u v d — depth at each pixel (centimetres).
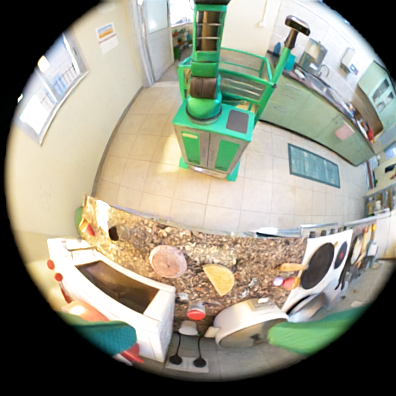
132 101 161.5
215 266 34.3
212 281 32.5
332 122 103.0
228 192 133.5
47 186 37.1
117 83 108.4
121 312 8.7
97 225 36.8
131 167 135.3
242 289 33.9
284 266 30.5
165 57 164.9
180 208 126.6
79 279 9.0
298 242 39.5
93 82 65.3
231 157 82.7
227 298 32.5
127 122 153.3
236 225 124.6
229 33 77.2
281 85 92.9
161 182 132.7
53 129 35.5
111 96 110.2
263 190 135.9
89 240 33.9
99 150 122.3
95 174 121.4
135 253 35.9
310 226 53.6
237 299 32.3
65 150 61.6
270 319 15.6
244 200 132.0
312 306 21.7
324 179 144.7
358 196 142.1
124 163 136.2
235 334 13.3
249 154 146.7
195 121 60.8
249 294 33.1
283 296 31.5
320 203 134.5
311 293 29.2
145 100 166.3
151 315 12.8
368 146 82.8
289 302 29.3
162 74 187.2
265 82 47.6
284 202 133.2
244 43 89.1
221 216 126.6
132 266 34.0
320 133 132.7
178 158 140.9
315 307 19.4
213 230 96.9
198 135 68.7
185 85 61.8
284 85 91.4
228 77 51.7
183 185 133.2
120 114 145.6
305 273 33.1
